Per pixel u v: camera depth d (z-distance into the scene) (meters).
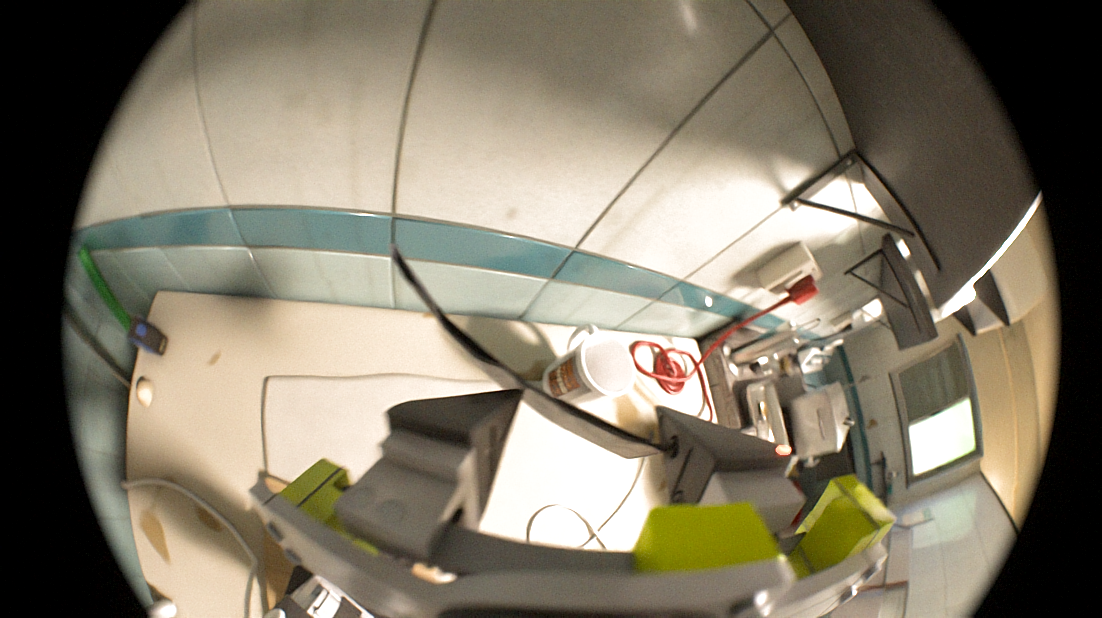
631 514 0.398
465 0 0.077
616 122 0.177
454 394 0.357
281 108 0.089
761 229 0.307
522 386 0.111
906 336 0.394
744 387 0.651
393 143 0.159
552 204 0.253
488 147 0.185
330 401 0.270
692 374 0.595
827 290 0.525
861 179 0.195
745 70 0.121
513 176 0.216
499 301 0.406
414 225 0.243
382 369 0.322
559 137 0.186
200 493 0.106
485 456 0.070
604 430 0.092
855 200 0.233
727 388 0.619
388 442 0.056
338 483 0.054
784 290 0.407
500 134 0.176
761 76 0.122
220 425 0.165
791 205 0.251
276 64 0.058
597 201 0.256
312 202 0.177
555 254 0.325
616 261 0.356
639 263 0.362
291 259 0.227
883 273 0.421
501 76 0.133
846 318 0.736
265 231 0.177
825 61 0.079
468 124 0.163
